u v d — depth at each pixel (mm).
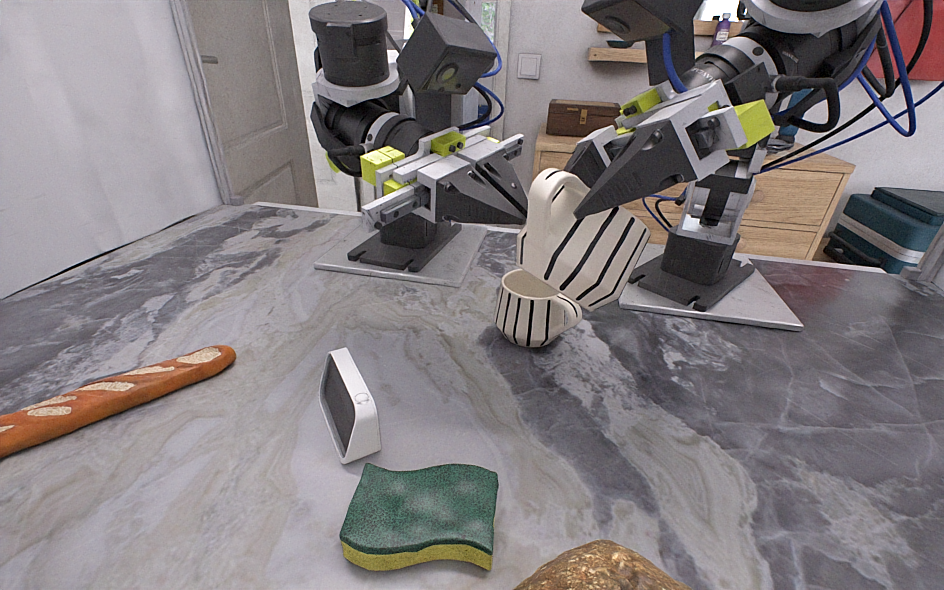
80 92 652
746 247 1383
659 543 329
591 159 359
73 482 354
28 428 374
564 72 1627
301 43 2624
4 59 565
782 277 742
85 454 378
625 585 227
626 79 1604
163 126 799
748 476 385
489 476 344
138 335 529
